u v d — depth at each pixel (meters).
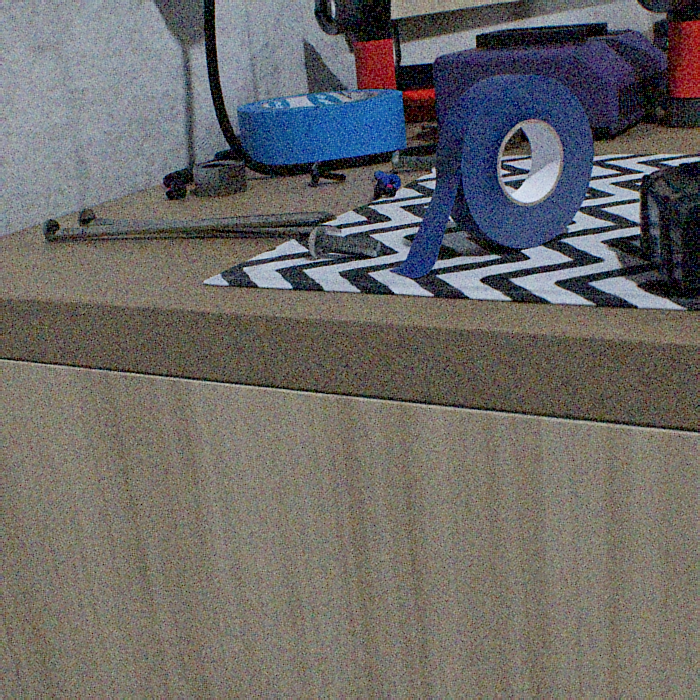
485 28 1.155
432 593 0.389
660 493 0.333
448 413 0.360
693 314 0.334
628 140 0.674
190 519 0.435
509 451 0.353
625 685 0.363
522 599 0.371
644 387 0.323
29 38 0.579
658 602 0.346
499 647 0.383
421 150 0.684
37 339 0.442
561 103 0.420
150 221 0.533
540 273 0.392
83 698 0.512
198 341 0.401
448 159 0.407
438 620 0.392
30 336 0.444
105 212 0.605
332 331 0.371
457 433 0.361
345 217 0.521
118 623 0.480
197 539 0.437
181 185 0.623
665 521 0.335
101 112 0.635
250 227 0.496
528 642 0.376
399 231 0.480
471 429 0.357
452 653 0.394
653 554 0.341
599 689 0.368
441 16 1.052
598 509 0.345
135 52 0.657
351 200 0.566
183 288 0.424
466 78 0.705
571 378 0.334
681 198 0.348
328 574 0.409
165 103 0.687
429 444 0.367
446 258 0.426
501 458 0.356
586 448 0.340
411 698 0.411
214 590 0.442
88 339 0.428
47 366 0.445
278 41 0.798
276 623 0.432
